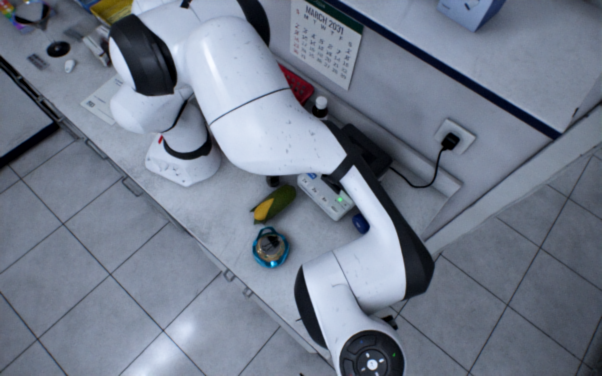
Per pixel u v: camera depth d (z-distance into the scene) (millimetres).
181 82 463
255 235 994
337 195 1010
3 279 1767
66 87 1189
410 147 1048
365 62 938
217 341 1686
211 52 383
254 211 1003
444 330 1750
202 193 1042
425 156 1037
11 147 1943
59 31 1299
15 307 1713
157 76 434
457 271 1883
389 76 915
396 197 1063
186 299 1764
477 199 1014
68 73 1216
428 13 508
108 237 1883
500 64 470
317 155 411
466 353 1708
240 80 383
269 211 971
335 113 1162
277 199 978
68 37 1288
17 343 1645
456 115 856
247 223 1008
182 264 1838
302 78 1150
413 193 1072
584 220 2044
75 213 1933
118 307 1734
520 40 492
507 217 2032
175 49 424
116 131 1122
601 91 607
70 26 1312
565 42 494
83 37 1290
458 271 1883
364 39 885
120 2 1370
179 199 1031
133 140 1111
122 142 1106
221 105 390
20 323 1683
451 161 978
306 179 1025
